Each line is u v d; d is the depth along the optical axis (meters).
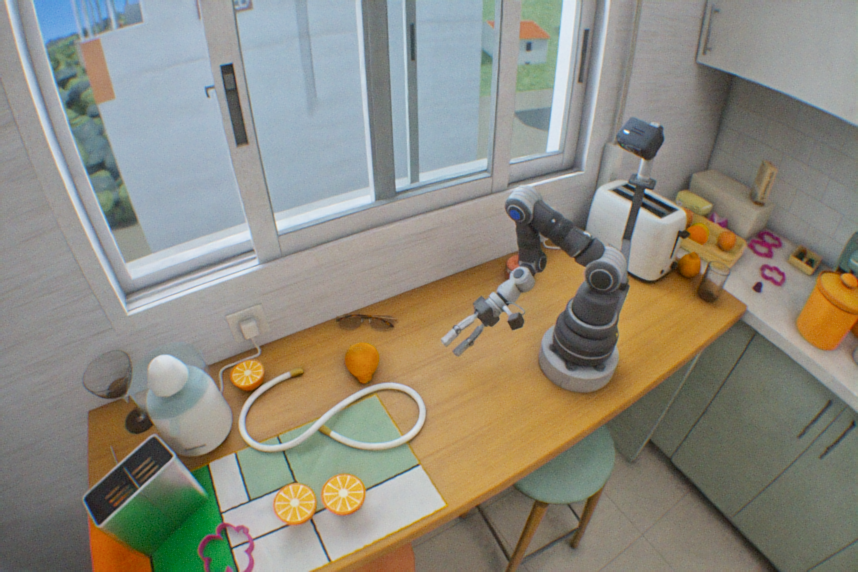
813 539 1.015
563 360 0.876
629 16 0.964
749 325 1.124
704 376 1.330
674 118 1.309
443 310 1.066
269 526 0.655
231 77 0.646
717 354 1.259
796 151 1.237
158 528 0.595
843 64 0.783
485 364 0.934
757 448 1.186
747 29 0.988
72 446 0.836
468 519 1.537
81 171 0.645
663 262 1.096
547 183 1.163
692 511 1.486
